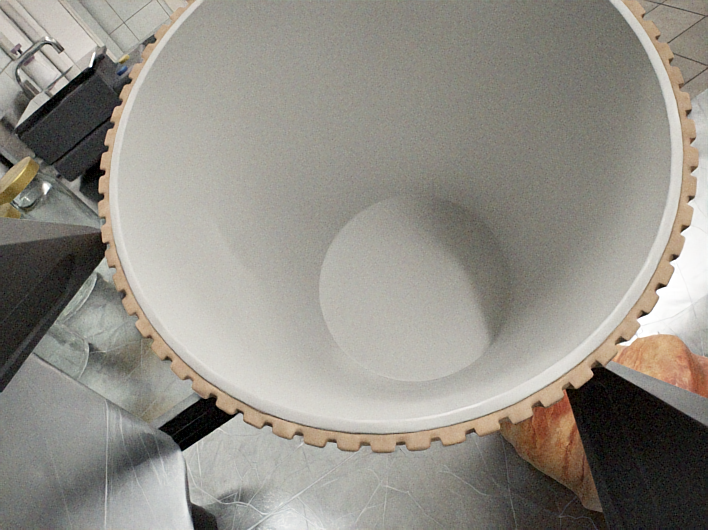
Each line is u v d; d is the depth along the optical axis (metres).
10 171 0.551
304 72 0.133
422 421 0.074
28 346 0.075
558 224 0.134
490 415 0.073
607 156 0.103
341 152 0.167
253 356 0.106
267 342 0.123
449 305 0.186
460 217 0.194
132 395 0.363
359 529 0.221
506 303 0.182
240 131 0.131
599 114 0.103
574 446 0.173
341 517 0.228
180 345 0.084
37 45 1.052
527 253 0.163
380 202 0.201
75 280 0.086
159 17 2.588
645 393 0.077
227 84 0.120
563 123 0.118
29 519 0.152
